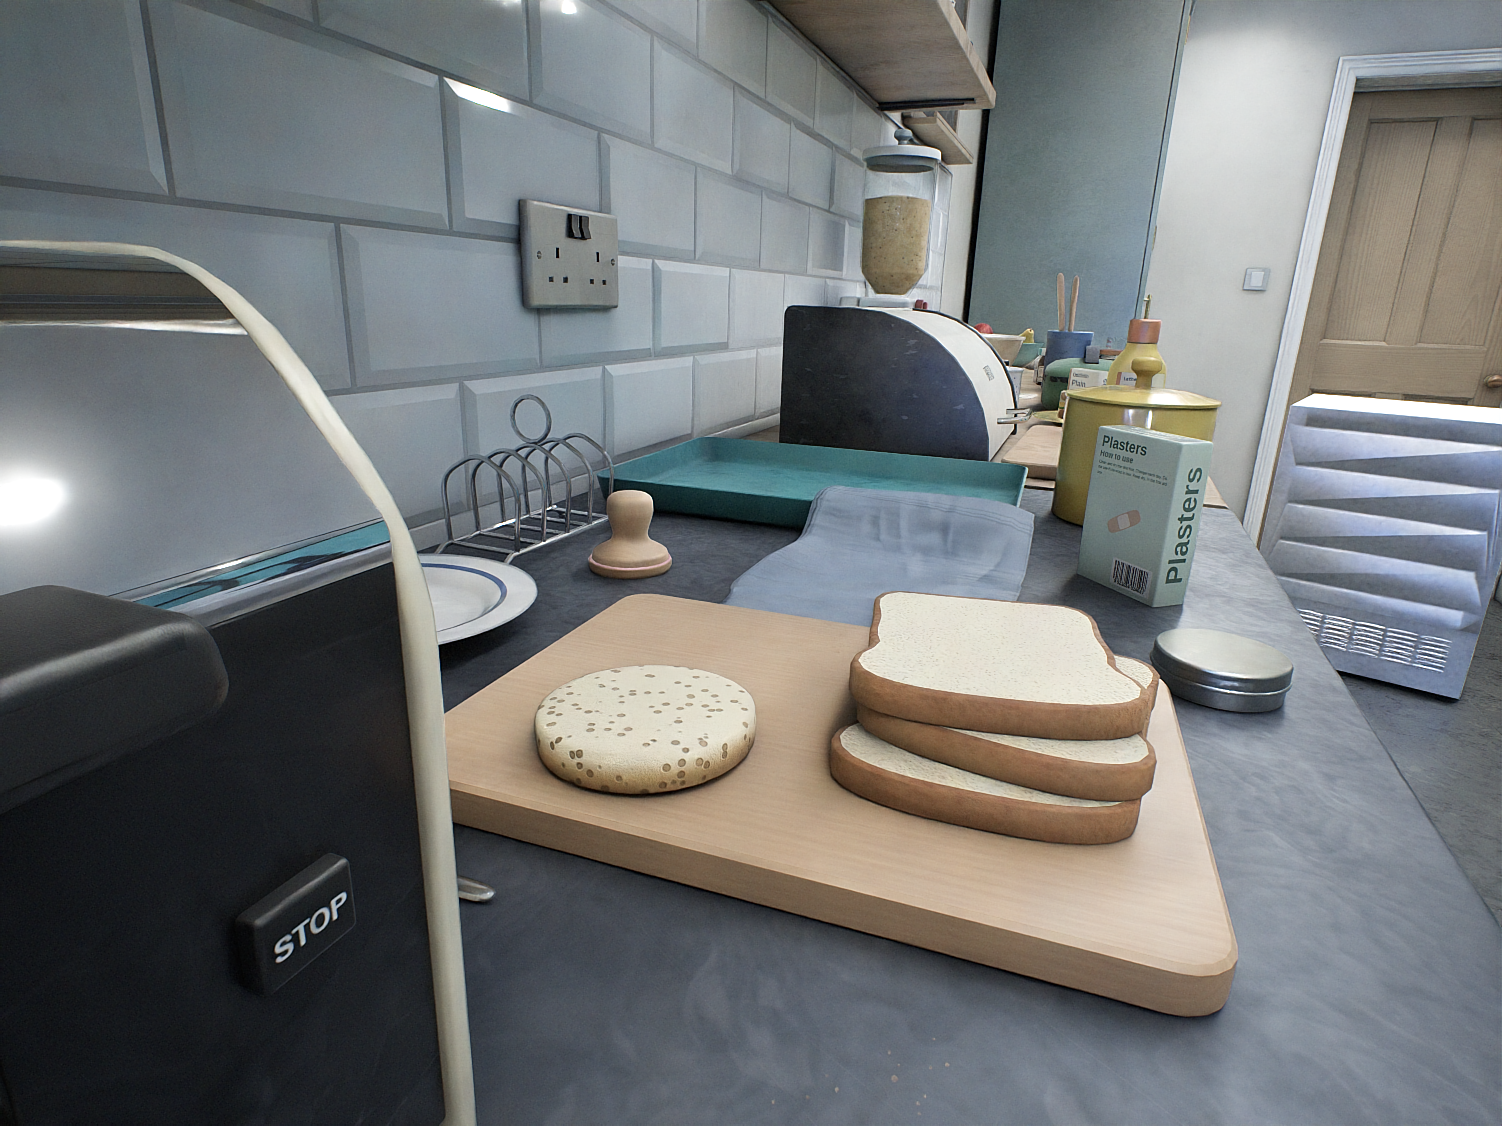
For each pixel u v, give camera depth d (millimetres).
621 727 319
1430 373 3628
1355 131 3510
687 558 648
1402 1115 215
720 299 1091
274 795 122
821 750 343
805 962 257
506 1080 215
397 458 613
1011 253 2913
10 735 66
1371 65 3279
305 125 509
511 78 670
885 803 306
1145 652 501
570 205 765
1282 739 403
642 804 303
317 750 128
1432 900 295
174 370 122
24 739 67
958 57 1324
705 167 1010
